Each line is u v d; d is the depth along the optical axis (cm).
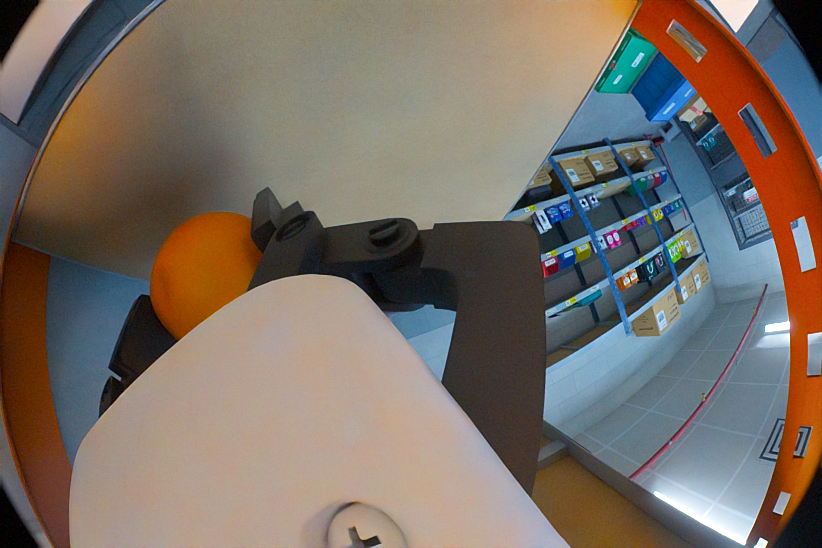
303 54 5.8
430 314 213.7
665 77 56.0
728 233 148.9
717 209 159.4
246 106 6.7
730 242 148.1
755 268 108.7
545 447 30.2
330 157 11.3
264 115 7.5
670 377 157.5
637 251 211.3
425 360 205.8
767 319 72.0
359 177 13.8
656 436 107.8
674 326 190.1
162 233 10.0
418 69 7.9
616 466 110.9
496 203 24.9
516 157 16.9
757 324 84.7
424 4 5.2
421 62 7.6
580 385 190.3
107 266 8.8
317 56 6.1
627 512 11.4
